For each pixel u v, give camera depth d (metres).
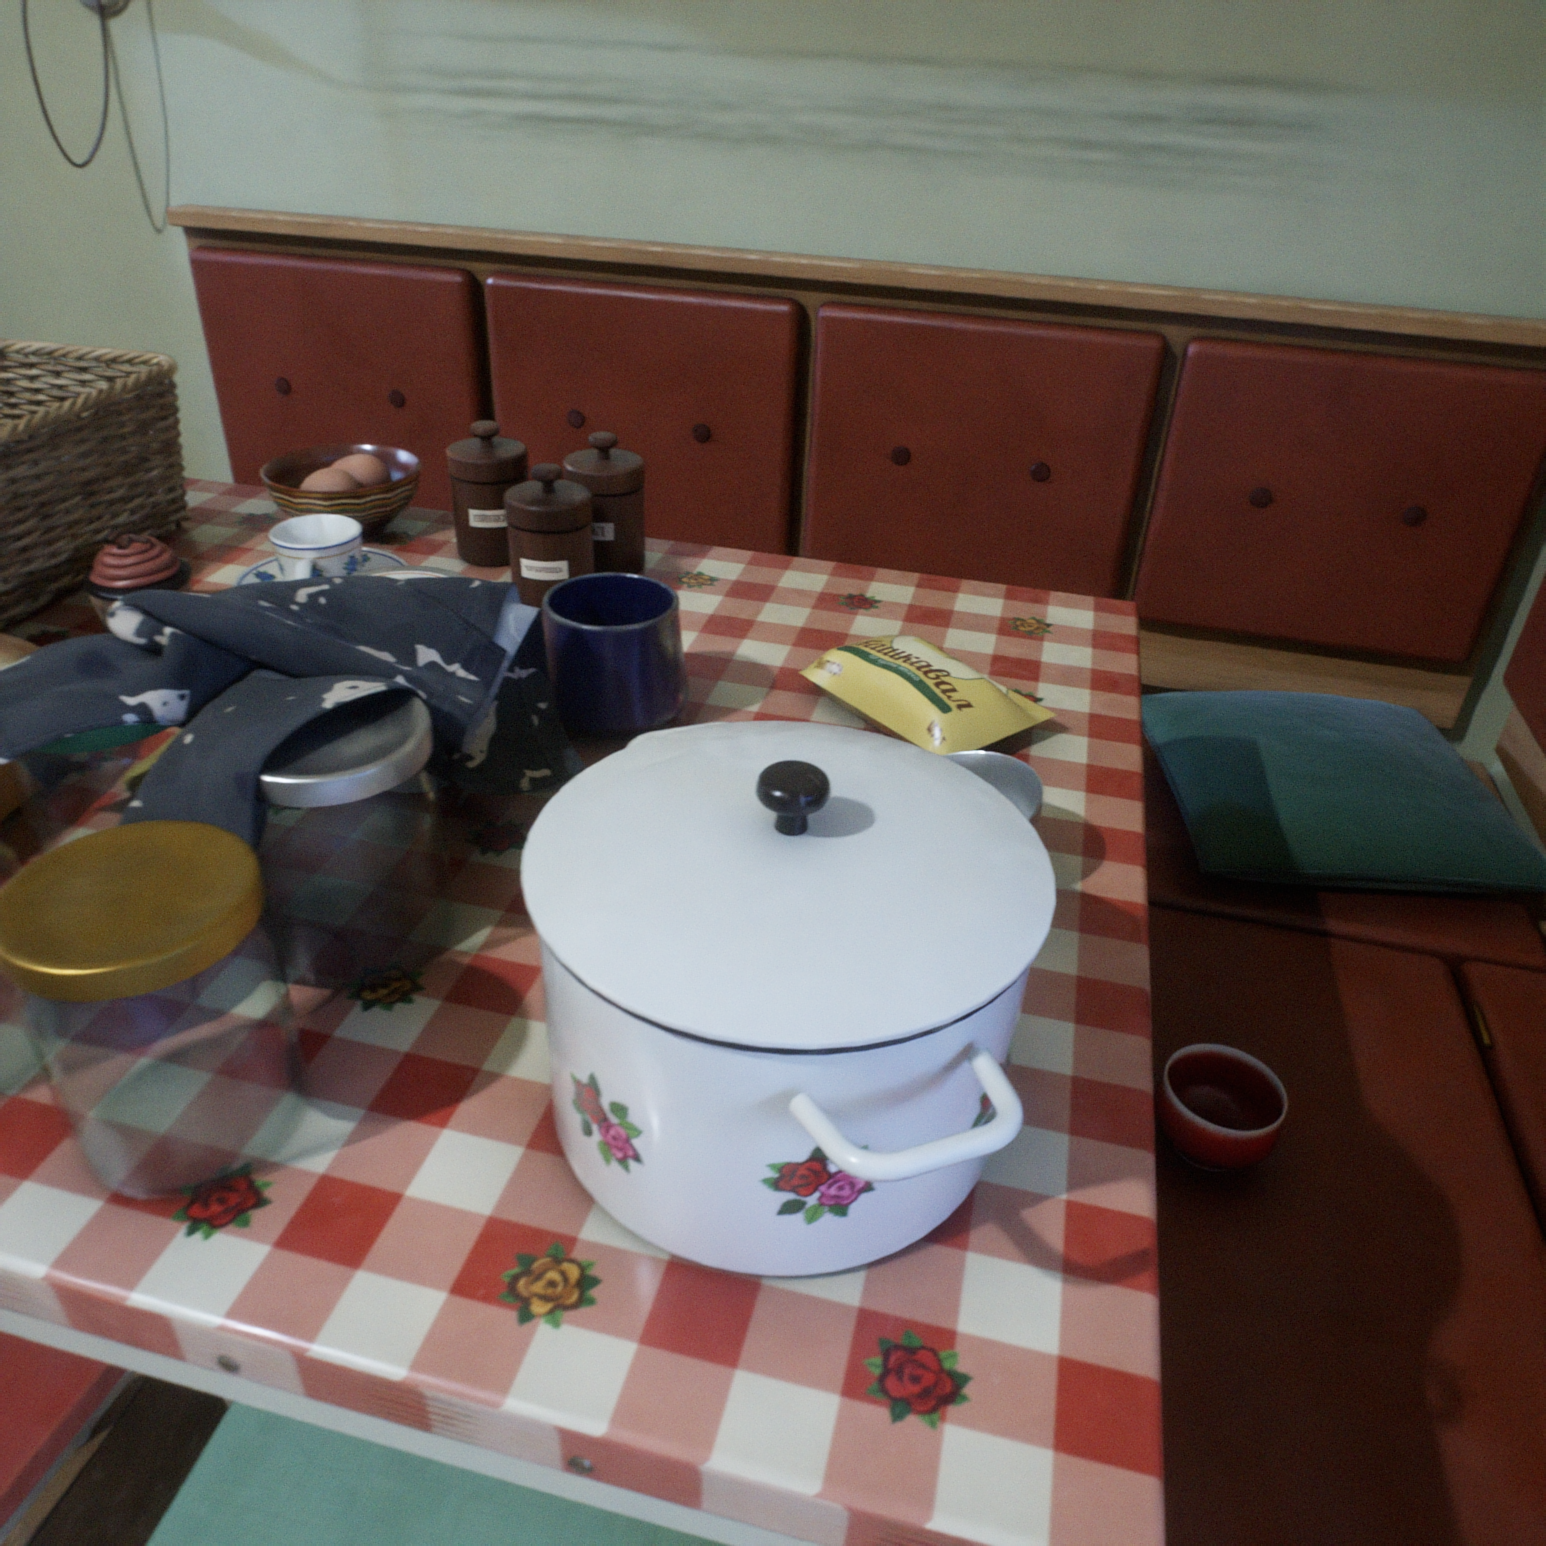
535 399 1.382
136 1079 0.473
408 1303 0.397
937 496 1.326
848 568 0.938
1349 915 1.063
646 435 1.372
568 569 0.819
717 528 1.410
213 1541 0.604
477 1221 0.425
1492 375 1.136
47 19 1.358
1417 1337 0.716
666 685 0.690
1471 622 1.257
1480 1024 0.950
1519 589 1.292
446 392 1.404
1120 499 1.280
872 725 0.722
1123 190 1.189
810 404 1.340
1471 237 1.139
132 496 0.886
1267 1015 0.948
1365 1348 0.709
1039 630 0.857
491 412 1.438
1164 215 1.192
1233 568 1.288
